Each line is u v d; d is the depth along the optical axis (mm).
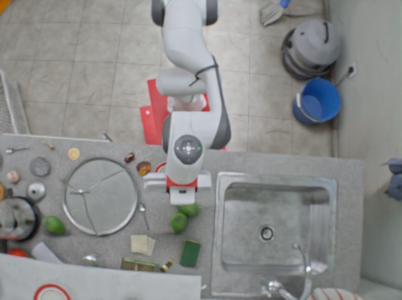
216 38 2446
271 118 2365
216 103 858
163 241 1297
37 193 1280
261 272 1325
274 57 2450
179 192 865
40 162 1305
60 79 2318
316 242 1439
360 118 1982
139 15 2442
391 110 1638
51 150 1329
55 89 2303
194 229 1313
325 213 1389
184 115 835
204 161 1362
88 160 1314
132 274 805
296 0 2556
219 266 1291
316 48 2020
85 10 2426
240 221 1497
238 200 1513
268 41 2470
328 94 2246
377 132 1774
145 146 1357
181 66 878
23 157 1316
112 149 1346
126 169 1317
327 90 2228
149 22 2436
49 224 1203
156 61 2385
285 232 1500
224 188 1345
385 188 1652
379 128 1754
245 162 1371
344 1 2206
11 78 2297
